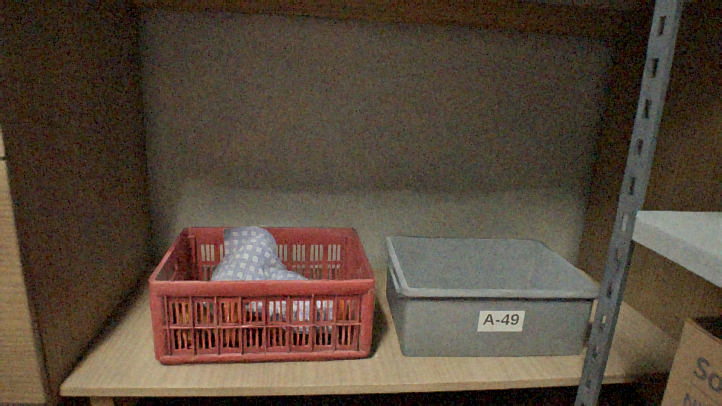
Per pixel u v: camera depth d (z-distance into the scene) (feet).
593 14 3.862
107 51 3.058
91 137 2.870
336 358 2.889
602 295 2.167
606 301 2.136
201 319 2.695
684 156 3.264
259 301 2.714
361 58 3.903
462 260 3.797
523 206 4.422
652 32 1.861
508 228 4.468
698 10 3.132
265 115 3.949
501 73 4.057
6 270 2.160
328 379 2.715
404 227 4.354
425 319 2.895
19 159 2.125
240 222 4.179
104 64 3.020
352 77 3.938
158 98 3.820
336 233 3.652
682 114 3.286
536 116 4.195
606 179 4.165
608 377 2.865
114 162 3.237
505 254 3.810
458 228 4.414
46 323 2.379
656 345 3.216
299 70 3.878
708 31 3.050
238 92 3.875
